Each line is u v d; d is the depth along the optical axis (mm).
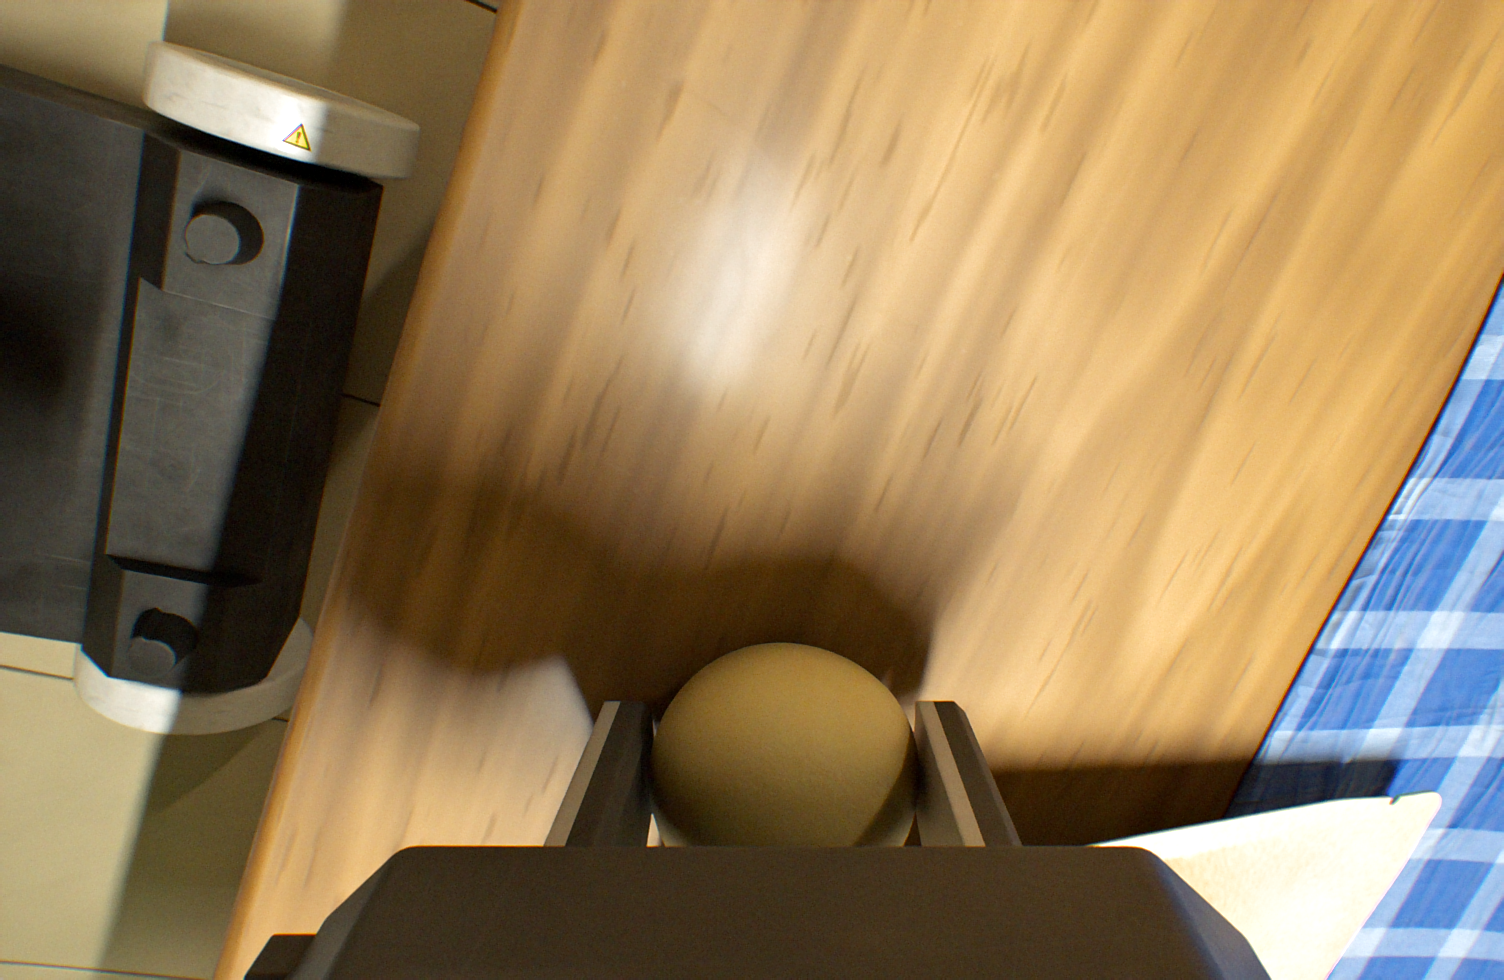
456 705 175
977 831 133
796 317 161
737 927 101
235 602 807
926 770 164
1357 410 191
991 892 106
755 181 152
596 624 175
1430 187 176
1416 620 214
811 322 162
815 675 161
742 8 142
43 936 1119
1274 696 216
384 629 167
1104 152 161
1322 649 211
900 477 176
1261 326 180
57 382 752
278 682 896
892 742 161
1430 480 200
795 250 157
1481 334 189
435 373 153
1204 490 191
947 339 168
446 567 165
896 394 170
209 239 665
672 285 155
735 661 164
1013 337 171
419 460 157
